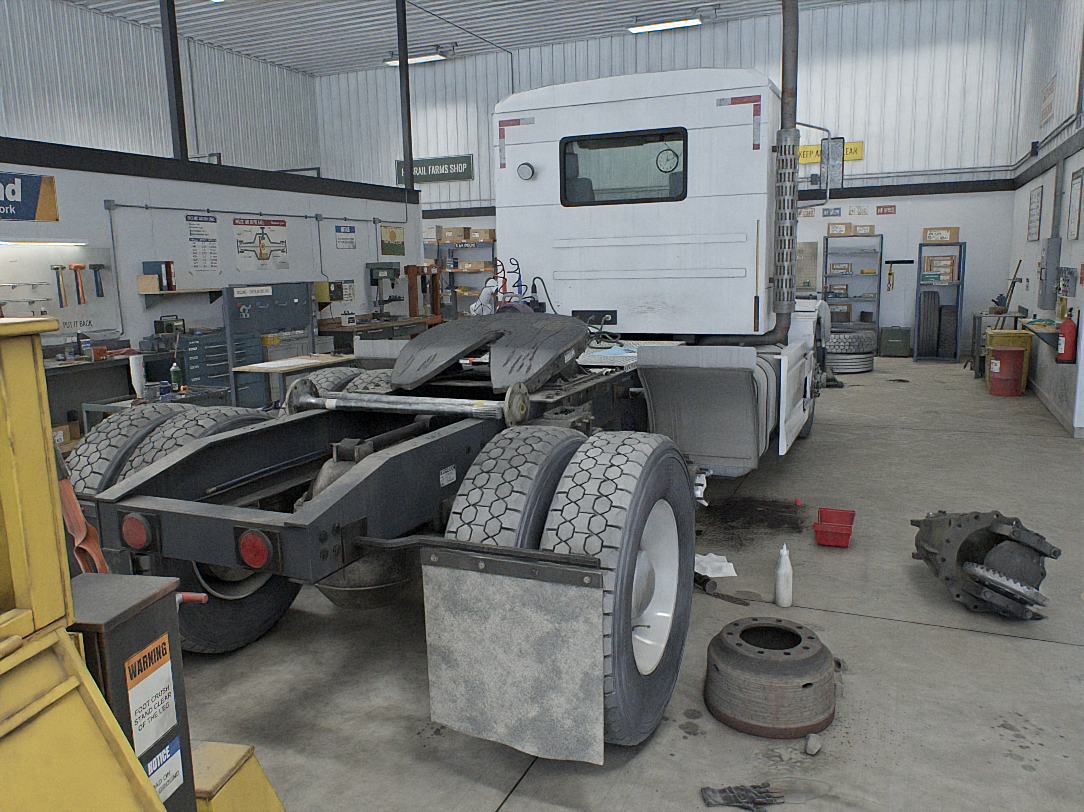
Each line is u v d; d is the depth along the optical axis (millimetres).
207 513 2535
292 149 16998
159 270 8116
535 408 3765
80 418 7698
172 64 8523
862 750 2793
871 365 11810
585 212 6204
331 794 2626
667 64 14582
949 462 6597
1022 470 6305
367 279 11664
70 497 2190
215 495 3126
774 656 2892
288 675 3399
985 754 2755
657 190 14964
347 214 11186
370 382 4553
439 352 4196
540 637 2411
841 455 6910
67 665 860
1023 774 2645
